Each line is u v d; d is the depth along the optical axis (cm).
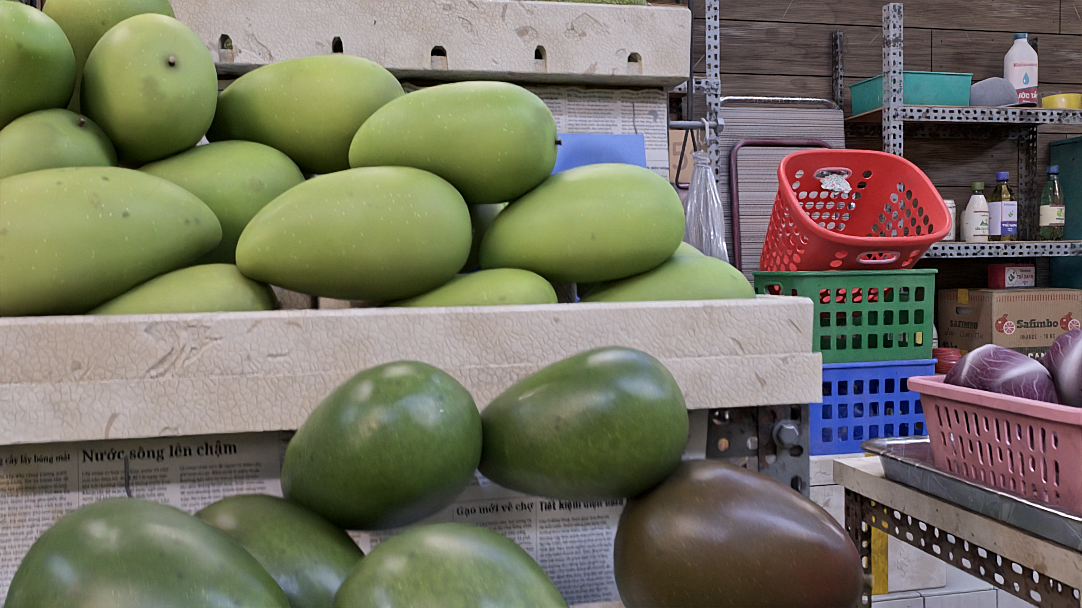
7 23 51.5
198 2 75.0
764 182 251.5
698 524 45.6
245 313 50.1
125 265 50.6
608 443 45.4
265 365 50.3
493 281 55.3
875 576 212.2
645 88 88.0
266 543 42.5
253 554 42.1
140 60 55.4
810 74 272.9
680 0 263.7
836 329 209.4
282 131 62.2
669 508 46.6
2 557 51.2
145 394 48.6
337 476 43.2
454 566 35.2
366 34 78.0
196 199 54.5
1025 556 83.7
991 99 263.7
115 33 56.4
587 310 54.0
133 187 51.4
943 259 284.9
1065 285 286.2
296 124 61.8
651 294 58.8
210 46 75.5
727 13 266.8
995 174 287.5
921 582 214.9
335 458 43.2
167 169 58.7
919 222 220.6
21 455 51.3
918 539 102.4
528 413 46.7
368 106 61.8
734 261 248.9
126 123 56.5
